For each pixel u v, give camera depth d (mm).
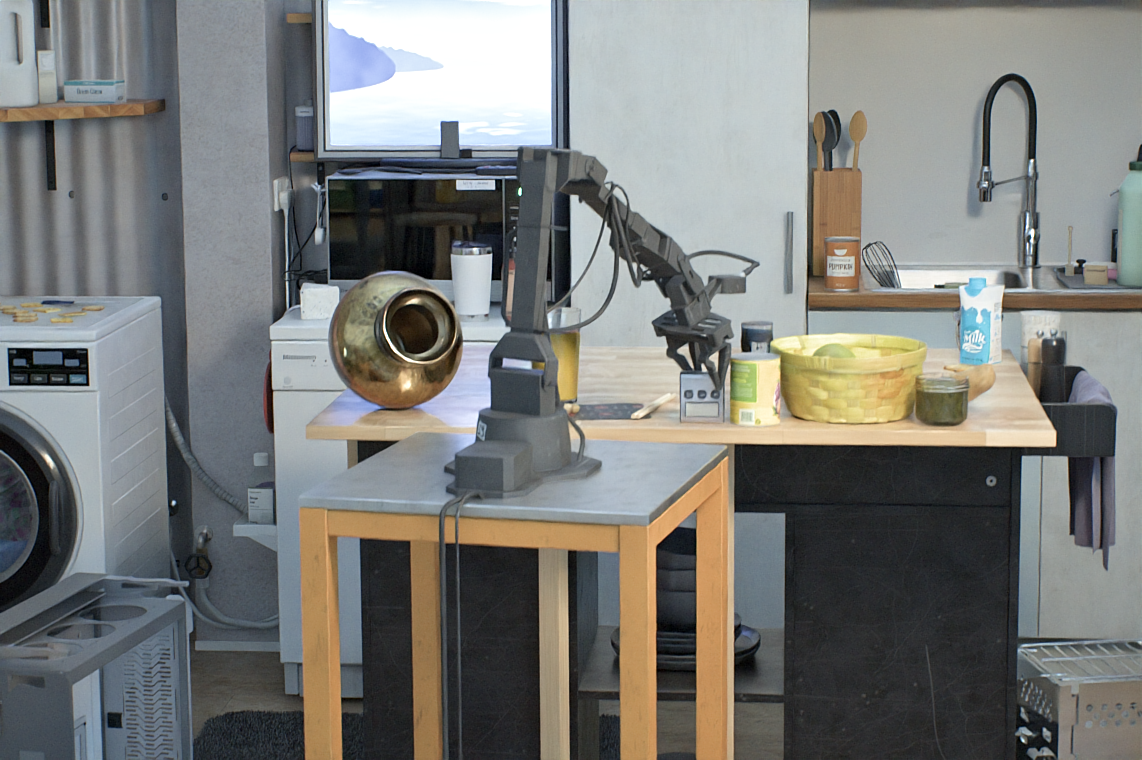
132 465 5607
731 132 5386
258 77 5762
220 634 5982
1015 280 5719
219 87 5774
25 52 5666
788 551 4142
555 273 5615
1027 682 4792
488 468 3334
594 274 5461
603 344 5484
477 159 5689
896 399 3818
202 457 5917
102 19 5985
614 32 5374
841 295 5395
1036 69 5786
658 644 4333
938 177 5845
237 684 5702
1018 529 4101
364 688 4245
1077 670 5569
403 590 4212
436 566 3803
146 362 5721
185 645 4419
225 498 5901
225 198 5814
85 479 5367
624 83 5390
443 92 5734
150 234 6049
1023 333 4382
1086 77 5778
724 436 3784
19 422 5327
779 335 5446
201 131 5794
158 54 5995
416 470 3521
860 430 3765
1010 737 4157
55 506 5292
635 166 5416
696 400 3830
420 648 3826
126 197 6051
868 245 5547
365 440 4177
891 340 3970
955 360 4427
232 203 5814
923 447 4100
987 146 5617
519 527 3283
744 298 5440
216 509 5934
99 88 5811
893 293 5386
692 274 3764
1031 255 5766
